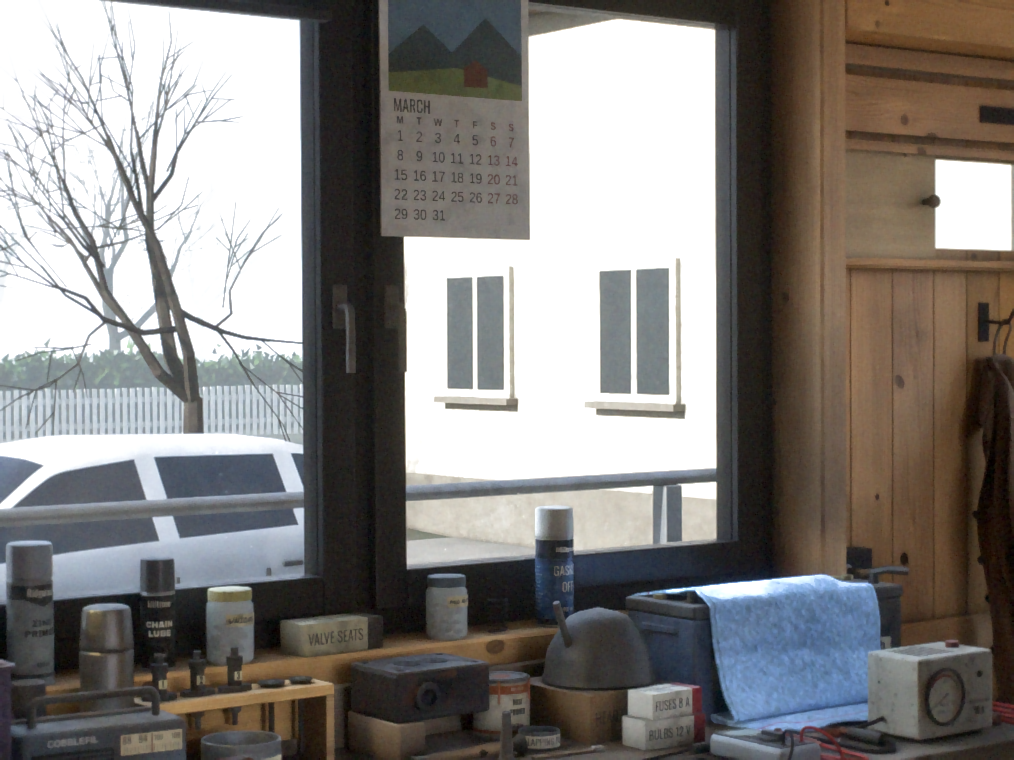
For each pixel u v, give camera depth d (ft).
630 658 10.646
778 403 12.762
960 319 13.919
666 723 10.316
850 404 13.315
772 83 12.750
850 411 13.317
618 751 10.249
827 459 12.491
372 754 10.128
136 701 9.531
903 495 13.615
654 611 11.184
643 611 11.266
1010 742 10.490
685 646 10.996
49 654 9.605
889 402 13.522
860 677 11.488
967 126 13.833
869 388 13.409
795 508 12.661
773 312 12.782
